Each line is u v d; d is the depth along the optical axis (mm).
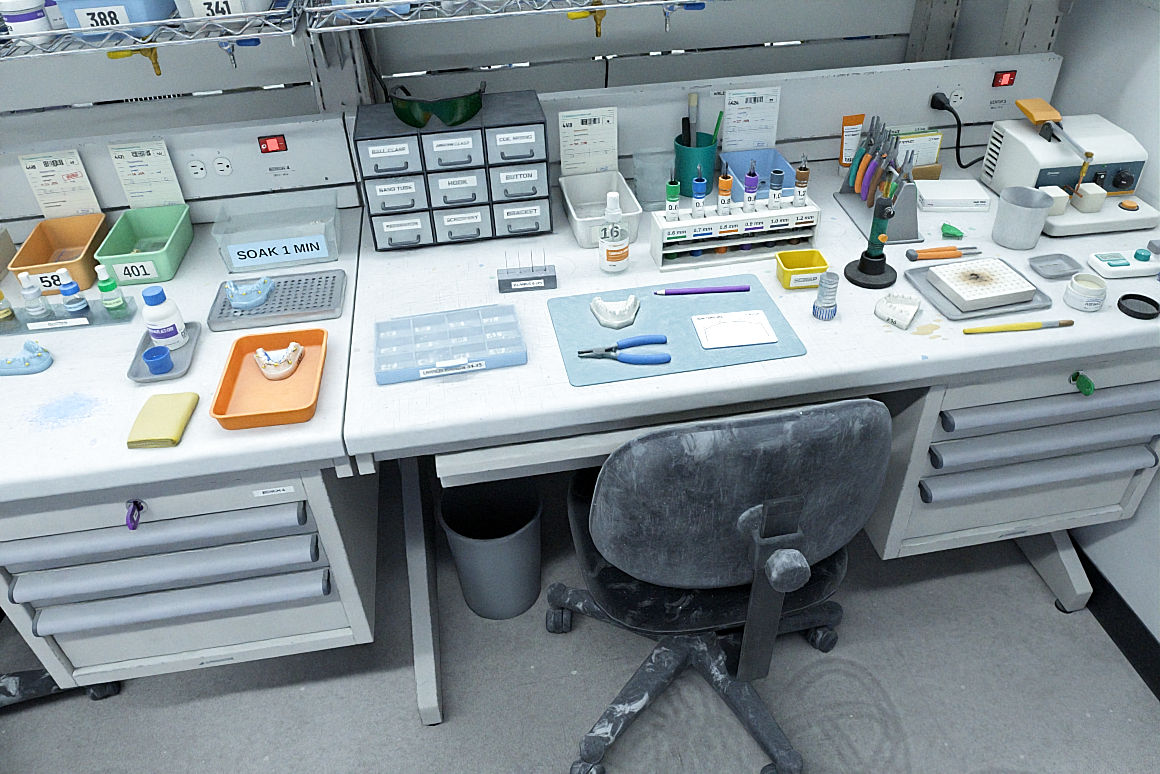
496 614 1835
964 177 1625
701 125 1595
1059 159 1424
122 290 1380
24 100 1768
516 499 1868
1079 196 1403
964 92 1644
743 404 1197
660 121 1576
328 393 1142
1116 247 1394
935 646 1762
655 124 1578
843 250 1410
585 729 1640
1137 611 1680
